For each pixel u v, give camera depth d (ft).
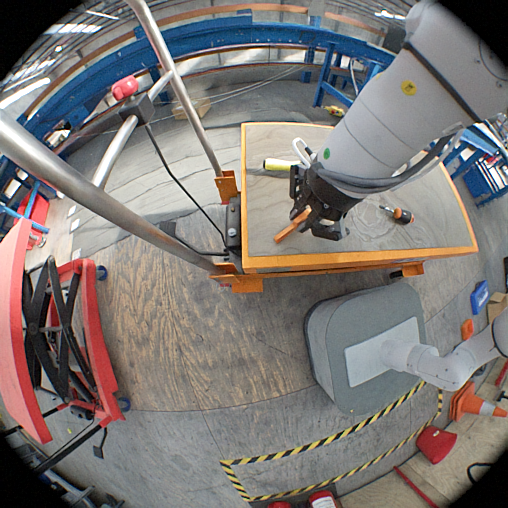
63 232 3.084
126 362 2.352
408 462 1.379
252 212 1.156
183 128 3.853
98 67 1.300
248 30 1.807
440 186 1.308
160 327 2.563
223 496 1.475
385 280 2.767
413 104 0.176
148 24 0.305
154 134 3.880
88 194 0.378
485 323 2.319
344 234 0.714
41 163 0.188
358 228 1.131
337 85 4.942
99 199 0.426
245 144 1.353
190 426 2.074
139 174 3.400
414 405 2.013
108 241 2.969
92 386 1.555
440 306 2.581
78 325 2.469
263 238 1.107
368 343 1.577
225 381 2.350
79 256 2.881
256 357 2.465
